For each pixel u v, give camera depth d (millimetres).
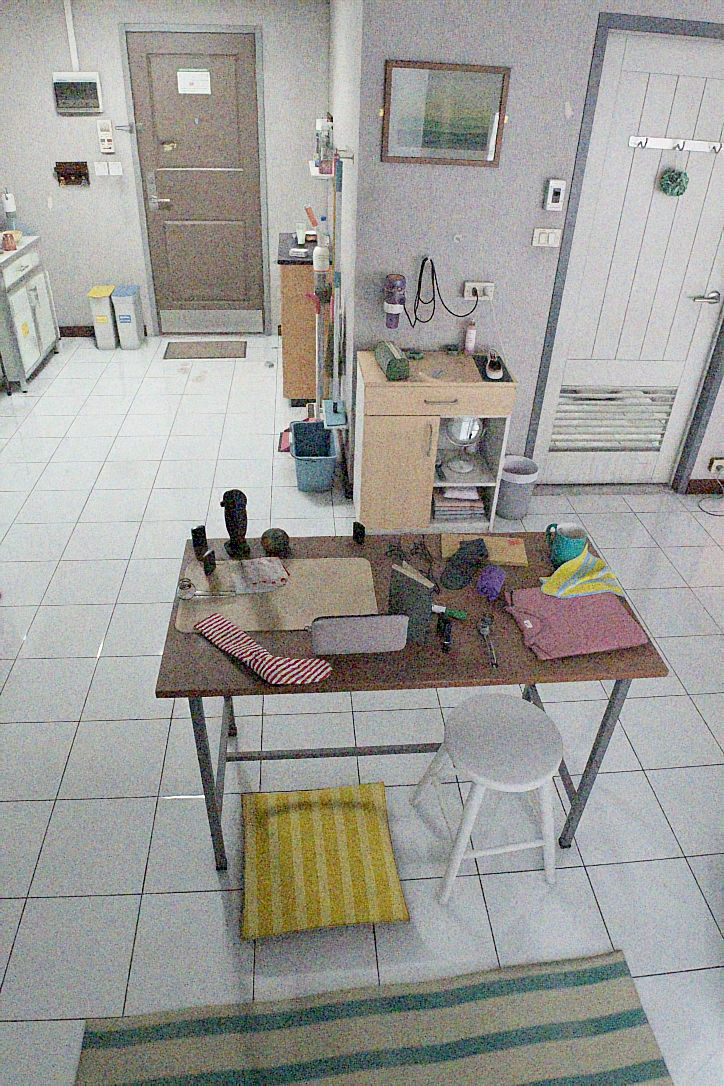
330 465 3412
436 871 1863
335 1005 1569
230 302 5312
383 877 1763
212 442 3917
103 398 4380
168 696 1409
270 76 4483
